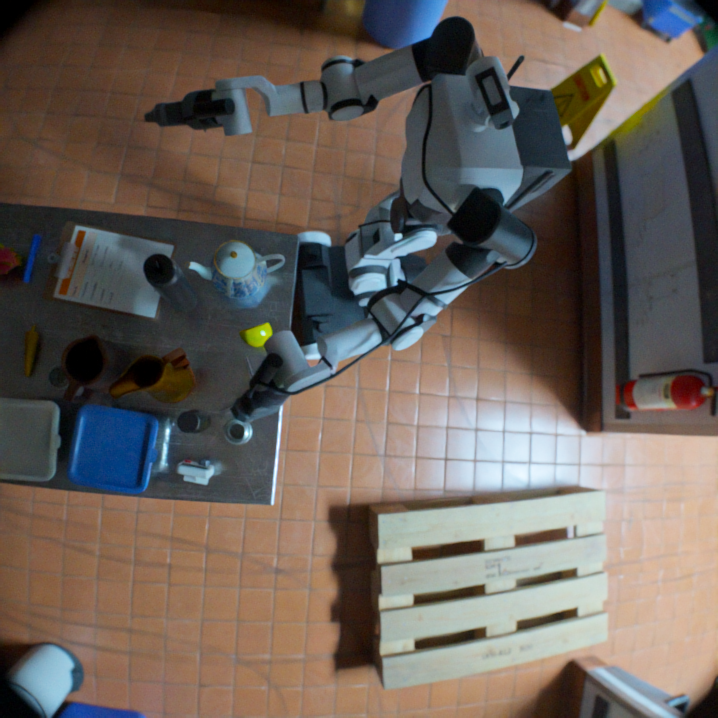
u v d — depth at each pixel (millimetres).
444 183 816
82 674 1655
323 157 2220
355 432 2063
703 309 1633
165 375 897
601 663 2053
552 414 2290
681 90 1742
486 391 2229
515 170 802
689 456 2452
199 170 2079
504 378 2261
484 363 2247
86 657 1680
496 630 1895
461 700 1986
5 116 1906
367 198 2239
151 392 912
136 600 1766
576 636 1932
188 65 2139
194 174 2071
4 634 1609
